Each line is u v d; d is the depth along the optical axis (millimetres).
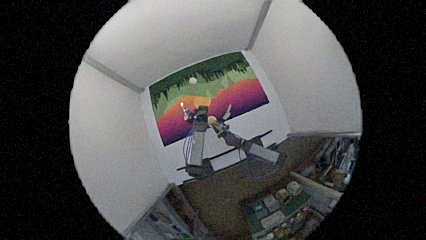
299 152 1750
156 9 246
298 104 698
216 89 960
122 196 297
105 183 228
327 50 196
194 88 962
